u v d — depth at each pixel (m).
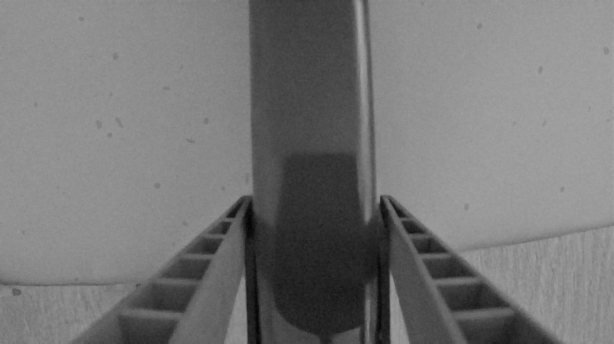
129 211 0.196
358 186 0.128
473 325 0.076
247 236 0.141
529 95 0.189
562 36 0.188
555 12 0.188
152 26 0.196
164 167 0.196
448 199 0.191
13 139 0.199
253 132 0.131
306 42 0.128
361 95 0.128
